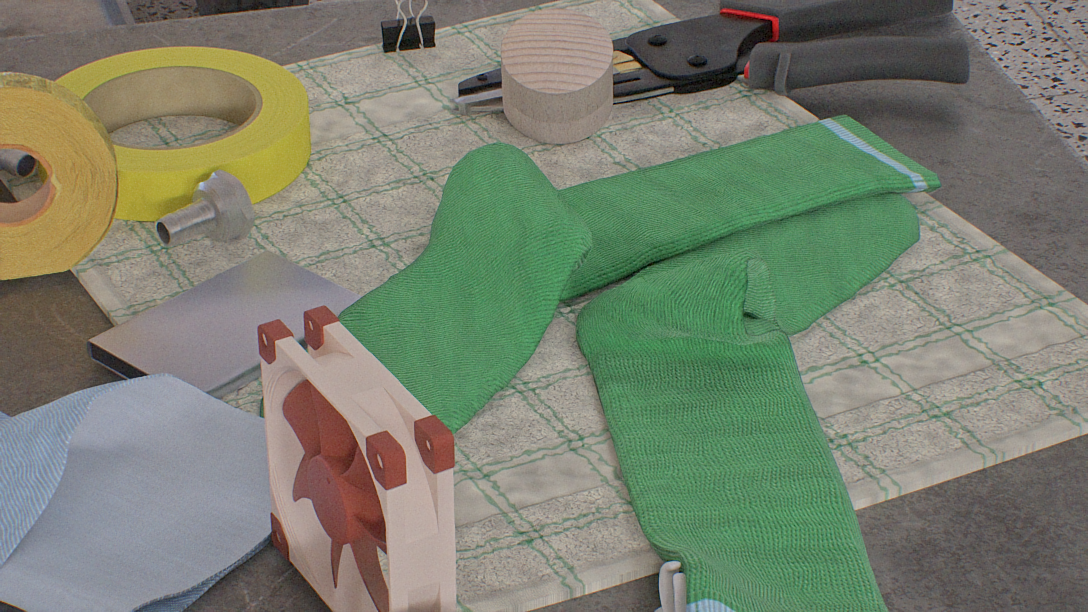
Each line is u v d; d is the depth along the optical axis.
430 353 1.024
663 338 1.023
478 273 1.063
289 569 0.928
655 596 0.913
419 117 1.212
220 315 1.051
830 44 1.224
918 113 1.220
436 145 1.189
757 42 1.263
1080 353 1.035
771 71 1.218
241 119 1.203
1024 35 3.221
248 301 1.060
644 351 1.024
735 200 1.111
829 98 1.234
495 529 0.940
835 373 1.025
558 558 0.925
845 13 1.279
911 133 1.203
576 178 1.161
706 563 0.880
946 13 1.312
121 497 0.962
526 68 1.167
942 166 1.176
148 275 1.094
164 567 0.921
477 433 0.992
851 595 0.899
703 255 1.087
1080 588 0.914
